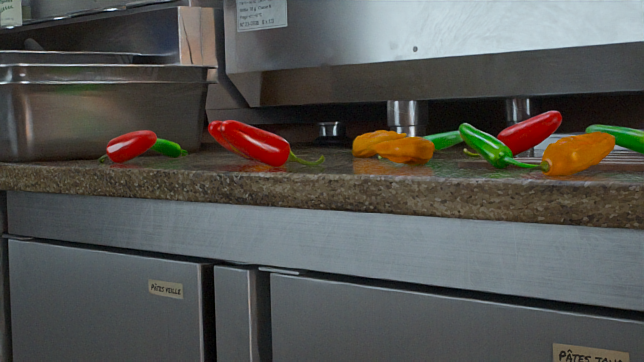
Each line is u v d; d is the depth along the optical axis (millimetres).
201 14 1738
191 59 1728
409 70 1481
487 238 862
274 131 2310
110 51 1861
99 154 1523
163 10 1742
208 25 1747
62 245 1341
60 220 1346
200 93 1609
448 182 849
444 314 894
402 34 1470
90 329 1301
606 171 866
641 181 736
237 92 1786
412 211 878
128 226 1236
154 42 1765
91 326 1299
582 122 1757
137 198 1171
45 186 1307
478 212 829
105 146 1524
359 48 1530
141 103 1551
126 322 1243
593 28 1255
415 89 1504
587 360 795
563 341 811
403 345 929
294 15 1625
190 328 1153
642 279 765
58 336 1357
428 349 909
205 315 1144
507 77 1380
